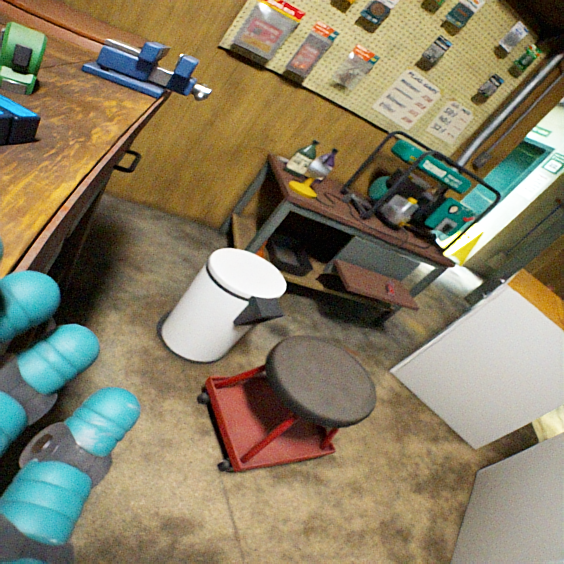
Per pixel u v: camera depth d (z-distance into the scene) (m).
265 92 1.656
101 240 1.568
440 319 2.792
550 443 1.270
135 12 1.292
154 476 0.874
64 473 0.063
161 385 1.134
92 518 0.711
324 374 0.932
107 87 0.528
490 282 3.376
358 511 1.065
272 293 1.127
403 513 1.131
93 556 0.649
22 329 0.064
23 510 0.054
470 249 4.593
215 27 1.396
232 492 0.940
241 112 1.712
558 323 1.374
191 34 1.401
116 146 0.355
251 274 1.144
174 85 0.629
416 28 1.484
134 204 1.957
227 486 0.950
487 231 4.583
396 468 1.305
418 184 1.712
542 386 1.431
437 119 1.854
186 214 2.088
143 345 1.229
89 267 1.396
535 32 1.558
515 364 1.492
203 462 0.980
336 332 1.909
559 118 4.088
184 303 1.192
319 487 1.085
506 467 1.350
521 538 0.920
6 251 0.172
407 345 2.176
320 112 1.771
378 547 0.975
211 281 1.090
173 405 1.094
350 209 1.696
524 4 1.452
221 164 1.900
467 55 1.602
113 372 1.081
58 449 0.066
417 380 1.769
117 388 0.084
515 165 4.646
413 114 1.818
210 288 1.096
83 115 0.378
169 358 1.242
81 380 0.999
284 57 1.523
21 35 0.317
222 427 0.999
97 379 1.031
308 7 1.368
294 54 1.462
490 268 4.932
